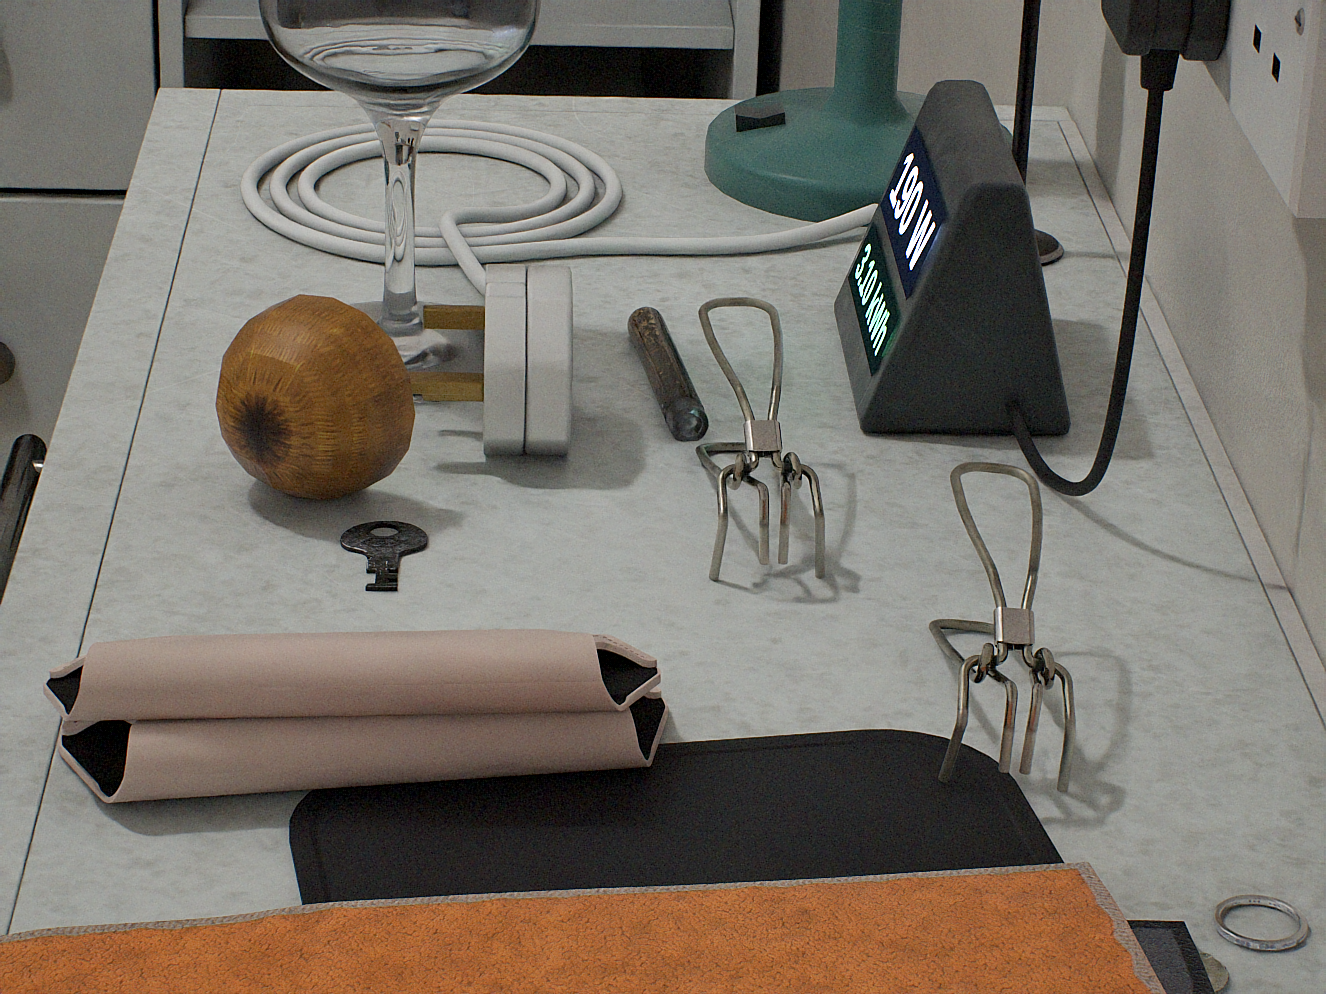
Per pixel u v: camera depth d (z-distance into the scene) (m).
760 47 2.825
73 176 2.598
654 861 0.768
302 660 0.776
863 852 0.775
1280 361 0.927
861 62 1.173
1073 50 1.271
